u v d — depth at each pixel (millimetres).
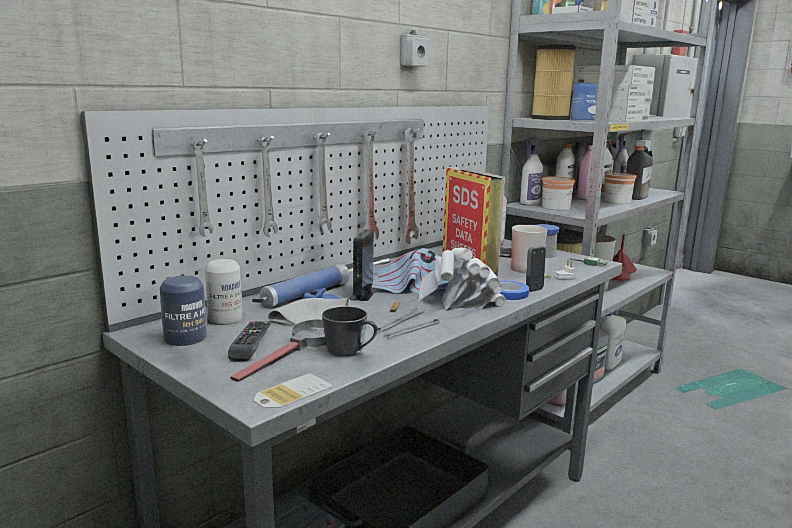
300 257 1820
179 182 1494
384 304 1669
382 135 1958
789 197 4715
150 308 1504
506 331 1720
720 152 4835
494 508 1972
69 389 1421
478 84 2312
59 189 1320
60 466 1441
